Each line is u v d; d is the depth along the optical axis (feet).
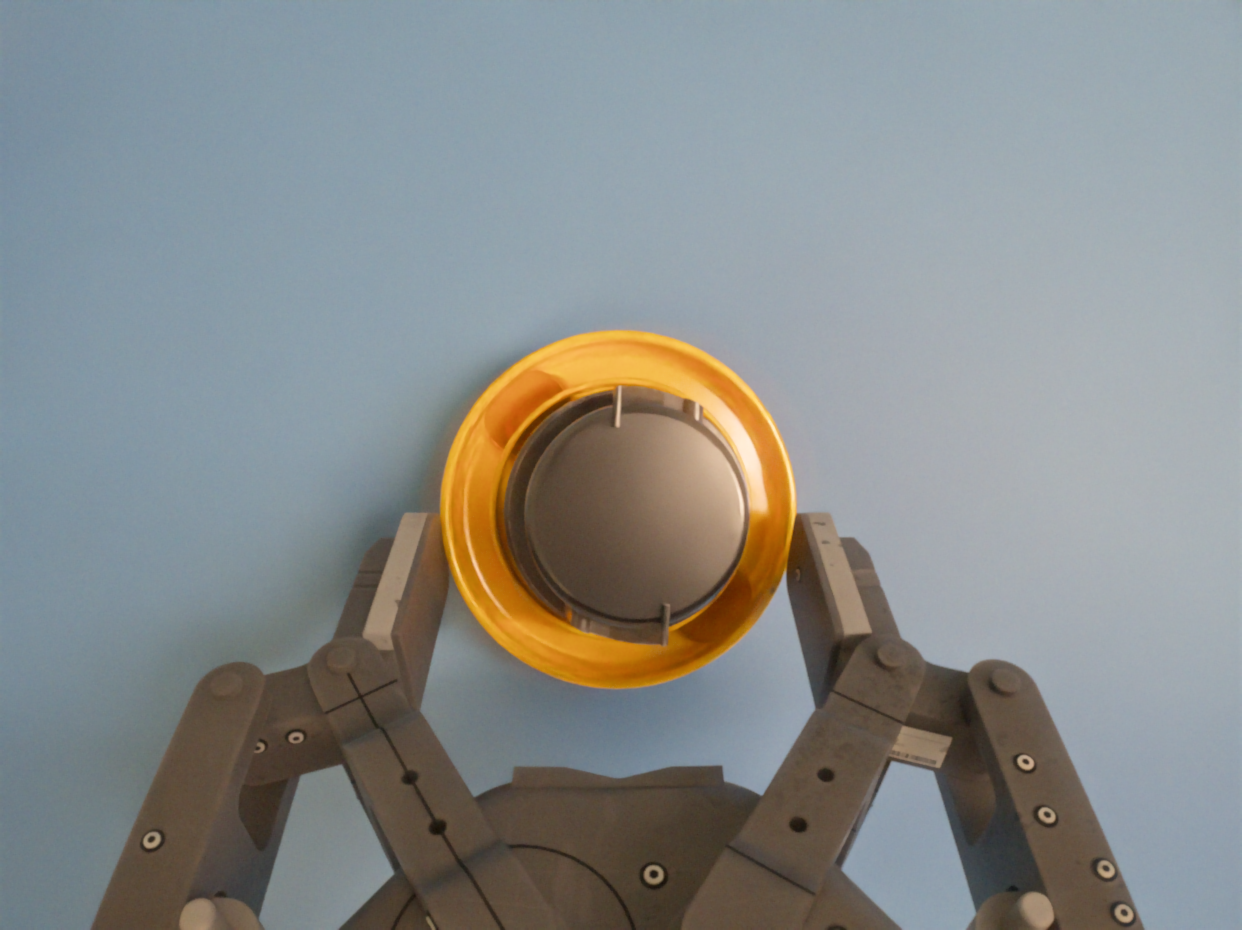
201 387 0.615
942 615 0.698
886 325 0.695
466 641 0.641
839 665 0.453
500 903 0.287
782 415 0.680
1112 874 0.314
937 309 0.702
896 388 0.695
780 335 0.681
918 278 0.700
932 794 0.695
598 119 0.663
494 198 0.650
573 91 0.660
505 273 0.650
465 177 0.647
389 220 0.638
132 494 0.606
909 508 0.695
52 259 0.598
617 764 0.656
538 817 0.347
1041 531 0.713
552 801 0.354
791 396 0.682
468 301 0.646
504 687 0.645
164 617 0.608
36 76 0.595
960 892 0.698
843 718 0.391
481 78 0.650
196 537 0.612
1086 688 0.719
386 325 0.636
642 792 0.360
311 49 0.630
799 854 0.313
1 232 0.591
